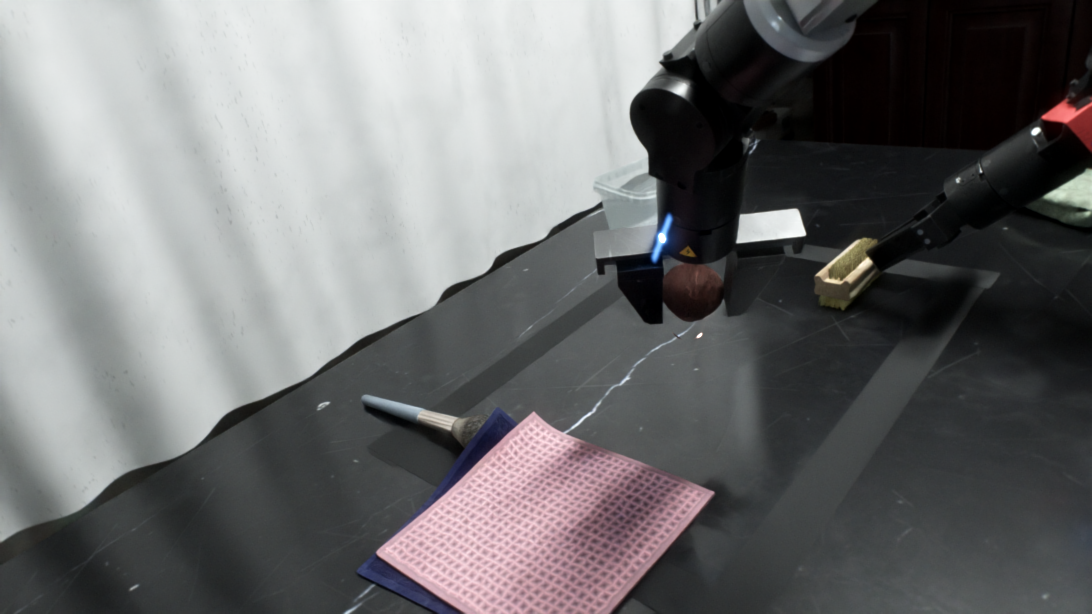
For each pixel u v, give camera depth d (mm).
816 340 728
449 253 987
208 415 784
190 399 758
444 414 693
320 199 835
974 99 1949
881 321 736
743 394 673
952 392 622
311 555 590
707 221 488
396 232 896
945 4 1892
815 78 2197
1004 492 517
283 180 790
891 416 609
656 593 497
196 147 719
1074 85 607
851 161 1141
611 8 1142
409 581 544
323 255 850
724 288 612
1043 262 778
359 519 618
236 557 603
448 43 914
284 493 667
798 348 721
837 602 465
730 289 583
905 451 571
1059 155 595
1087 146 572
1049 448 546
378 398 757
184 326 758
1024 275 762
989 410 594
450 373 800
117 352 698
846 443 591
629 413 679
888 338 708
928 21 1946
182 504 680
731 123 415
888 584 470
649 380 720
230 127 736
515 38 990
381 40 845
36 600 601
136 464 745
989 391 614
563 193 1127
